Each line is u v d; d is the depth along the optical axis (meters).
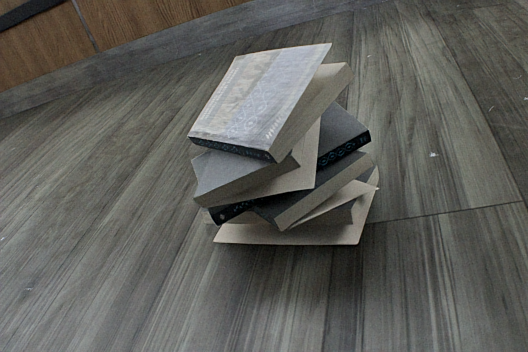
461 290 0.313
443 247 0.355
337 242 0.401
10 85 1.491
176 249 0.477
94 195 0.671
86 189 0.702
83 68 1.404
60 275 0.507
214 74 1.027
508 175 0.401
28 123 1.320
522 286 0.296
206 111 0.459
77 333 0.408
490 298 0.298
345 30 0.994
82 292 0.464
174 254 0.471
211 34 1.265
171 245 0.487
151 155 0.730
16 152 1.071
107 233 0.556
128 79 1.318
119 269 0.479
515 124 0.467
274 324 0.346
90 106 1.194
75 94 1.428
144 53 1.336
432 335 0.290
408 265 0.352
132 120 0.937
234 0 1.190
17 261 0.572
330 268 0.379
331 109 0.440
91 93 1.342
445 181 0.426
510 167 0.409
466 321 0.290
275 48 1.049
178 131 0.783
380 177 0.468
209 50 1.272
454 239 0.358
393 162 0.484
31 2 1.268
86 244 0.550
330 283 0.364
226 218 0.389
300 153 0.352
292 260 0.404
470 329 0.283
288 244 0.424
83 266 0.508
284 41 1.079
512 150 0.430
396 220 0.403
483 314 0.289
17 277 0.536
